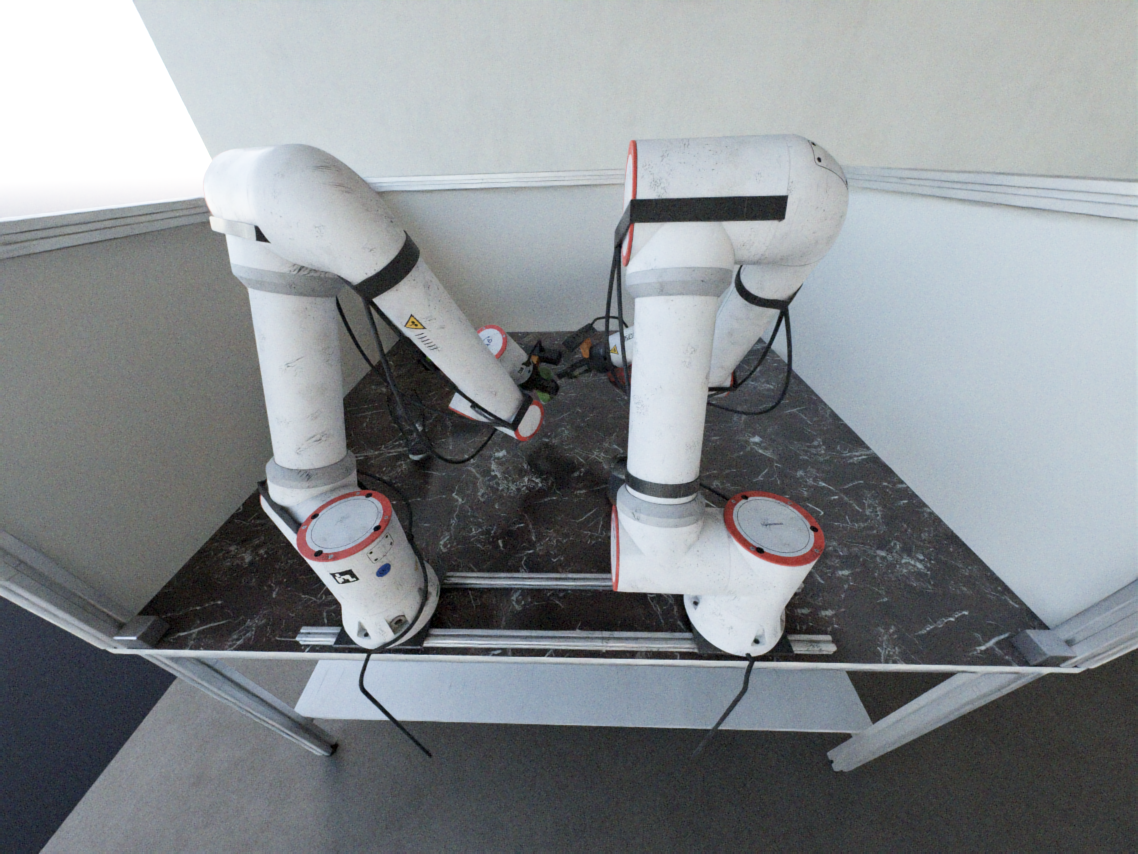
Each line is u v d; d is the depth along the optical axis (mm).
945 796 974
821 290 1116
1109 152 1194
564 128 1233
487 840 934
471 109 1217
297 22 1115
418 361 1288
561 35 1101
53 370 538
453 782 1023
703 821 950
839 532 732
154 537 665
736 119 1195
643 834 935
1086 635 514
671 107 1186
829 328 1081
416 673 1034
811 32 1070
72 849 942
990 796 972
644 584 464
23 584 482
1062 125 1161
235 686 778
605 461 919
